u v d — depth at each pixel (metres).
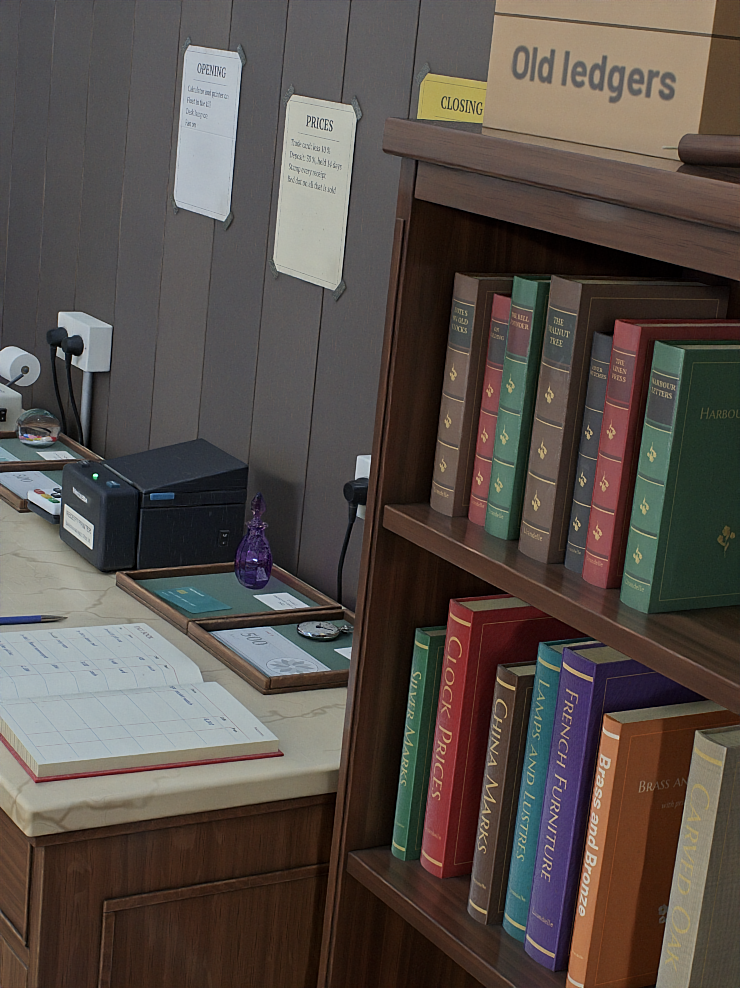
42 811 1.624
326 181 2.295
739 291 1.651
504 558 1.486
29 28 3.078
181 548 2.307
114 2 2.794
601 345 1.427
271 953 1.821
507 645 1.622
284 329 2.404
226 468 2.315
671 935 1.372
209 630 2.088
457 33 2.049
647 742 1.432
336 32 2.262
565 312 1.443
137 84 2.739
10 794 1.651
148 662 1.938
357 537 2.277
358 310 2.250
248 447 2.502
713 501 1.385
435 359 1.599
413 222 1.552
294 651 2.046
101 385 2.897
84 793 1.656
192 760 1.743
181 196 2.630
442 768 1.640
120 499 2.250
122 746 1.726
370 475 1.614
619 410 1.404
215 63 2.526
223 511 2.322
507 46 1.510
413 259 1.562
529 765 1.531
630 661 1.464
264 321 2.448
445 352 1.603
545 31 1.473
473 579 1.683
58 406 3.046
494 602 1.635
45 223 3.057
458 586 1.677
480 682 1.618
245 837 1.768
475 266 1.595
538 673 1.517
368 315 2.232
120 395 2.839
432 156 1.491
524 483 1.532
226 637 2.068
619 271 1.677
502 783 1.548
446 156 1.474
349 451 2.283
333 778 1.778
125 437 2.831
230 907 1.781
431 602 1.666
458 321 1.565
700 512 1.381
